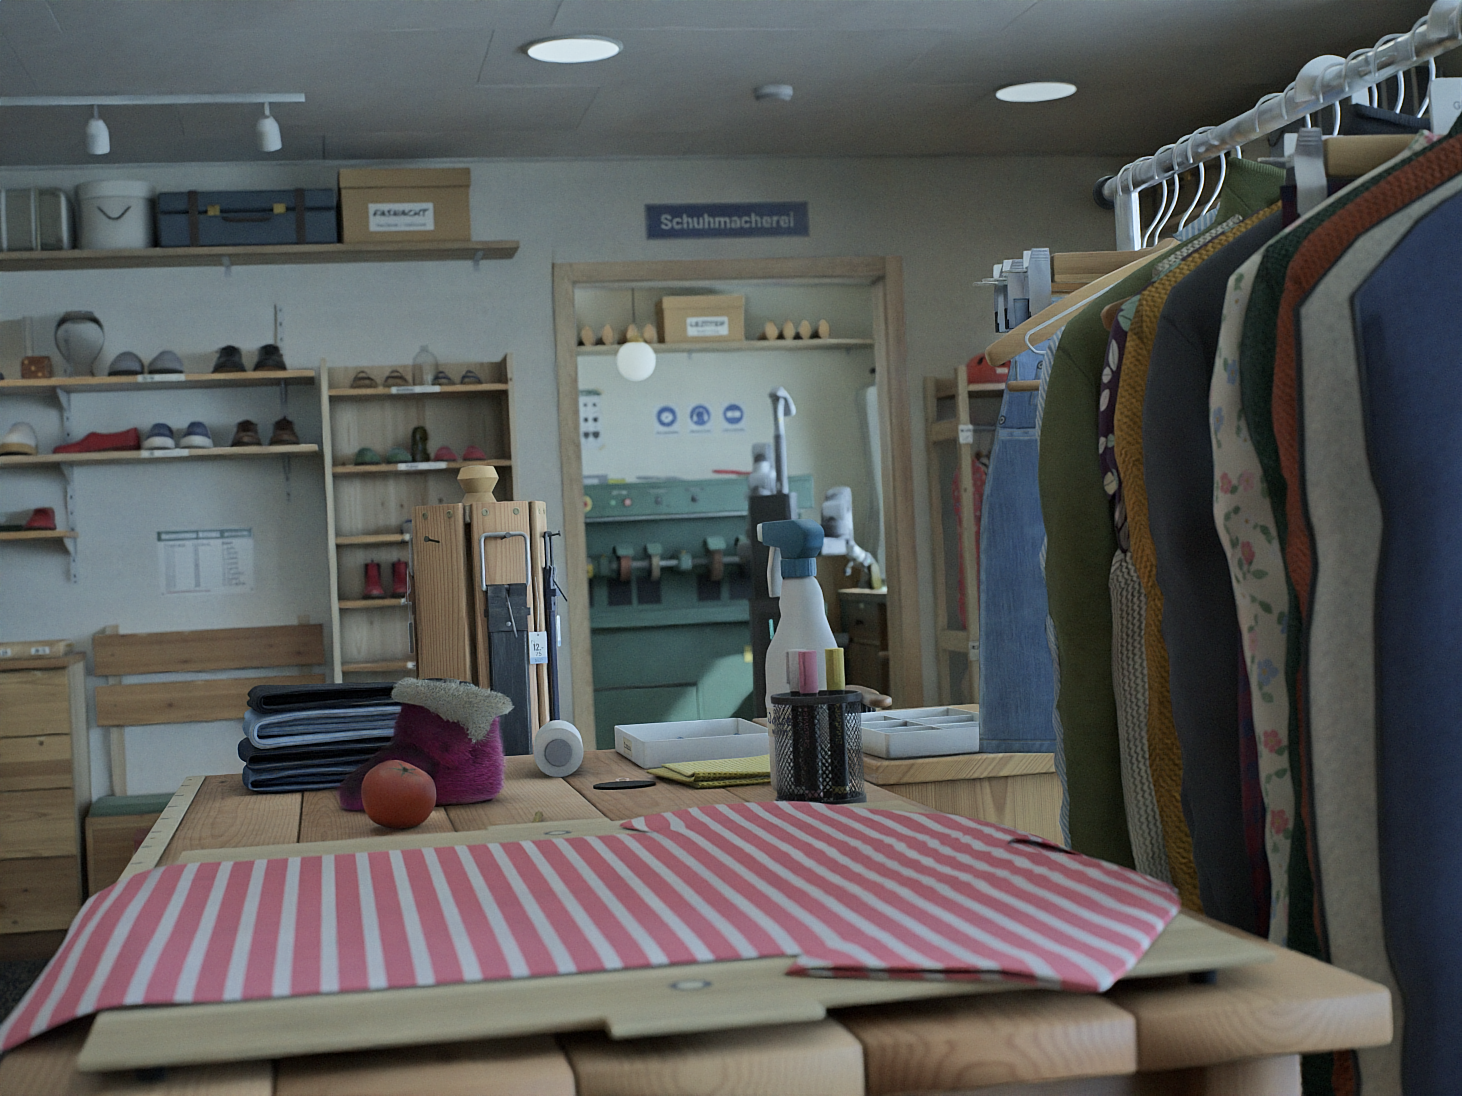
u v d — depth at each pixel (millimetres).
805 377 10495
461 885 1332
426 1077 924
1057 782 2200
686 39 5335
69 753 6083
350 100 5840
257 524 6645
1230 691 1456
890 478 7082
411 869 1412
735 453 10420
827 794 1849
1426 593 1114
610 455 10298
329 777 2164
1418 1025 1120
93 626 6542
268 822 1885
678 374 10369
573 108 6097
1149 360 1526
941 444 7092
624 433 10312
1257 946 1038
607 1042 975
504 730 2490
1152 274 1644
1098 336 1675
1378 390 1119
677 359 10369
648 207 6901
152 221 6417
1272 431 1318
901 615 7048
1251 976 1047
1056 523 1673
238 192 6383
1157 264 1635
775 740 1928
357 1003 1007
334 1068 948
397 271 6742
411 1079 921
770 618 8993
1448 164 1289
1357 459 1189
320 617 6681
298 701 2180
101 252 6298
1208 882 1482
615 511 9876
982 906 1167
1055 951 1025
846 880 1281
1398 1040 1189
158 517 6585
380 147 6526
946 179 7107
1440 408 1115
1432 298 1118
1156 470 1470
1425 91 5475
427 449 6726
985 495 1965
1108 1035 975
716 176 6951
